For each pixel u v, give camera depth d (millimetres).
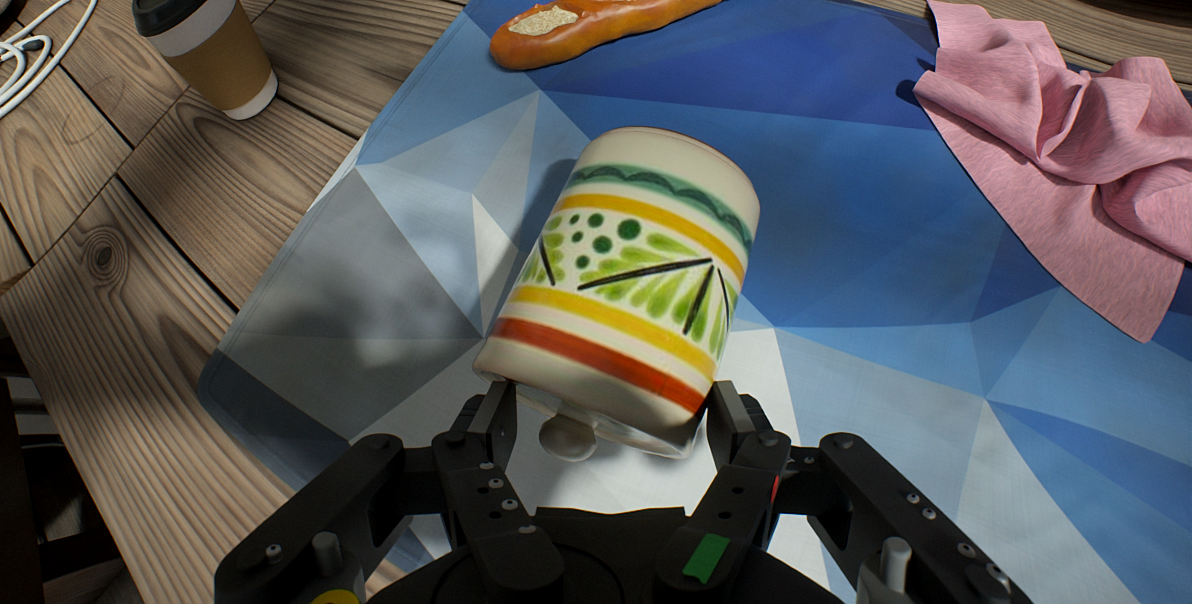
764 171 251
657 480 173
